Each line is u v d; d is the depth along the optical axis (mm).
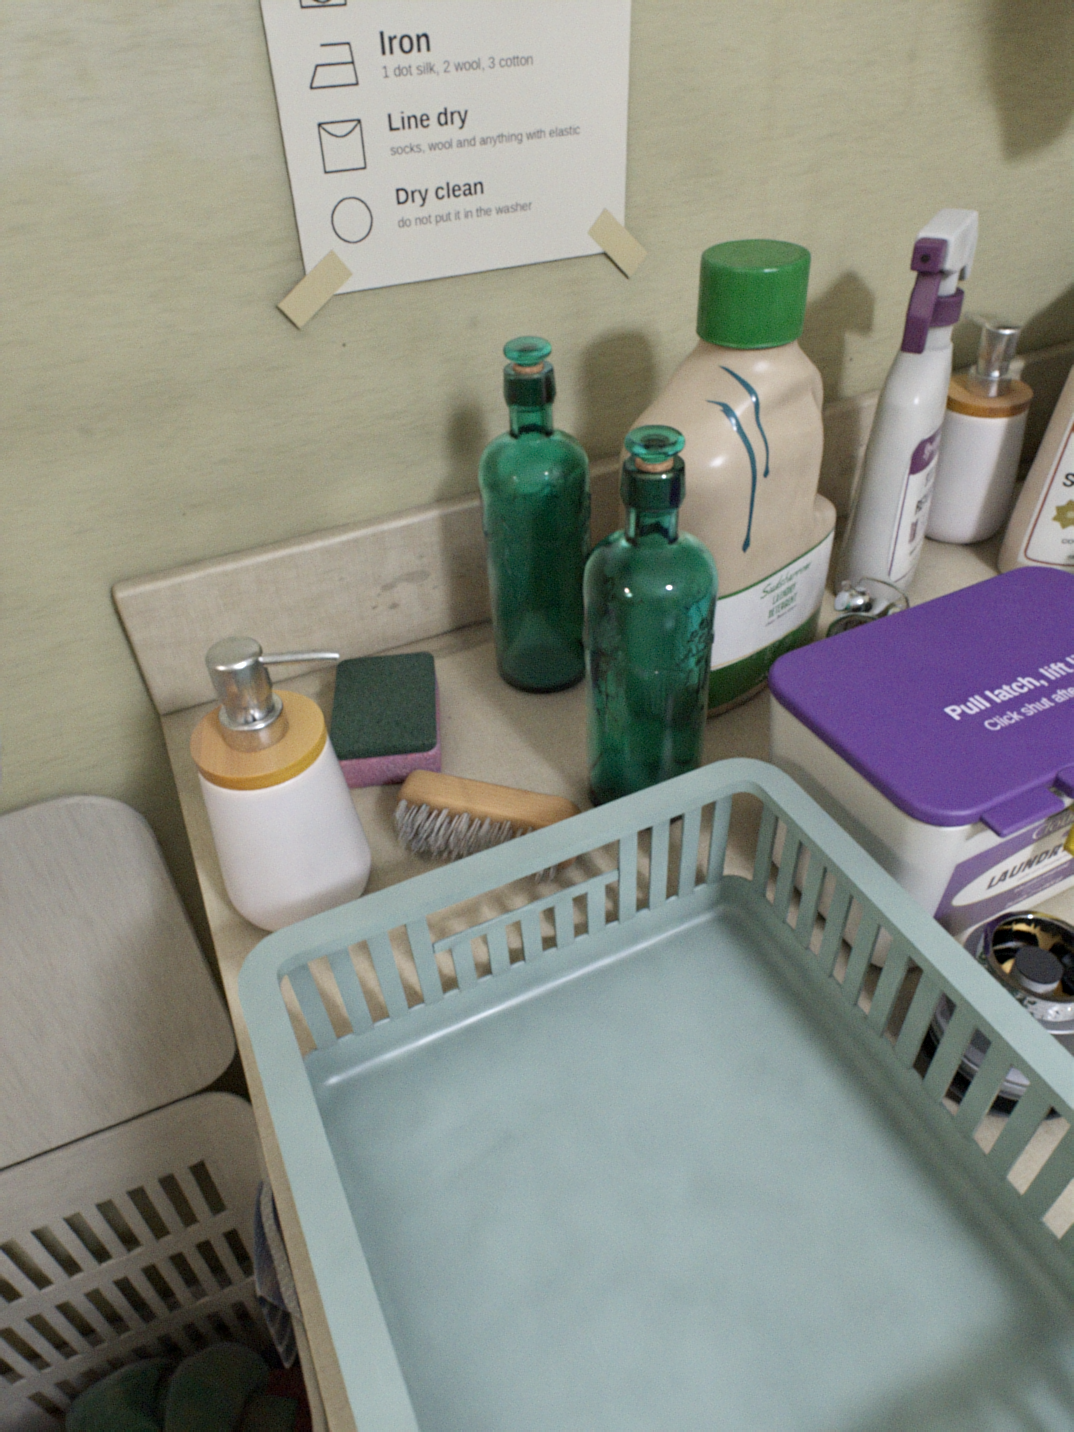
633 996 469
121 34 458
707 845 545
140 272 518
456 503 663
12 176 472
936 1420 334
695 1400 342
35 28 444
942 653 464
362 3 487
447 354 614
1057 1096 321
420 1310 369
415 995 480
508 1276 376
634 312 651
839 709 436
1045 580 507
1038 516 690
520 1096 433
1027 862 448
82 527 582
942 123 665
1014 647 465
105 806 664
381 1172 410
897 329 752
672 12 553
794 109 616
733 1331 358
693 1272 374
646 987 473
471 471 669
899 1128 413
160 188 500
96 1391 978
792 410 533
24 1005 719
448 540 671
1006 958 434
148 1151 839
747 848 542
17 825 646
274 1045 349
